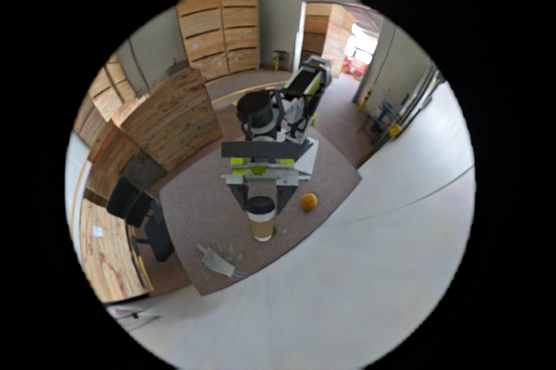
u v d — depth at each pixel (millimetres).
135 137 715
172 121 1016
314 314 65
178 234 397
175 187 485
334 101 2616
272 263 372
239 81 3112
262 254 389
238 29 1550
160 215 636
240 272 357
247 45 2519
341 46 2261
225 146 169
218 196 474
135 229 1098
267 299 145
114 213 380
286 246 402
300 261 243
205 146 1762
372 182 327
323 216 447
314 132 639
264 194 482
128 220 548
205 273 342
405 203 94
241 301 172
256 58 3367
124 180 445
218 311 145
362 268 85
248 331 68
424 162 80
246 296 191
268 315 96
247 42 2363
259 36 2782
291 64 3509
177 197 465
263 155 172
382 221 125
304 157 547
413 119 205
